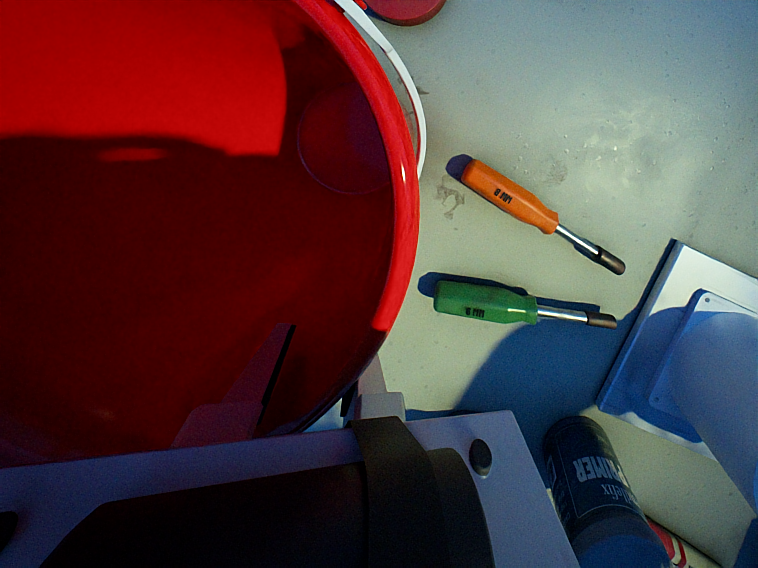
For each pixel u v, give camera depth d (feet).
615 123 0.794
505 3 0.768
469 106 0.781
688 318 0.784
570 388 0.834
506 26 0.772
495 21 0.770
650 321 0.797
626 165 0.802
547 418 0.837
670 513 0.865
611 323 0.762
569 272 0.815
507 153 0.791
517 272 0.810
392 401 0.255
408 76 0.335
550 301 0.818
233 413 0.206
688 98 0.796
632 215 0.810
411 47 0.768
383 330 0.243
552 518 0.186
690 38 0.787
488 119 0.784
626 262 0.818
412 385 0.820
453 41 0.770
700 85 0.795
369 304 0.264
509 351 0.823
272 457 0.167
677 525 0.868
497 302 0.734
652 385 0.797
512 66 0.778
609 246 0.814
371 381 0.275
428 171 0.787
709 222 0.818
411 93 0.356
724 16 0.786
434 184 0.790
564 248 0.810
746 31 0.790
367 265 0.381
